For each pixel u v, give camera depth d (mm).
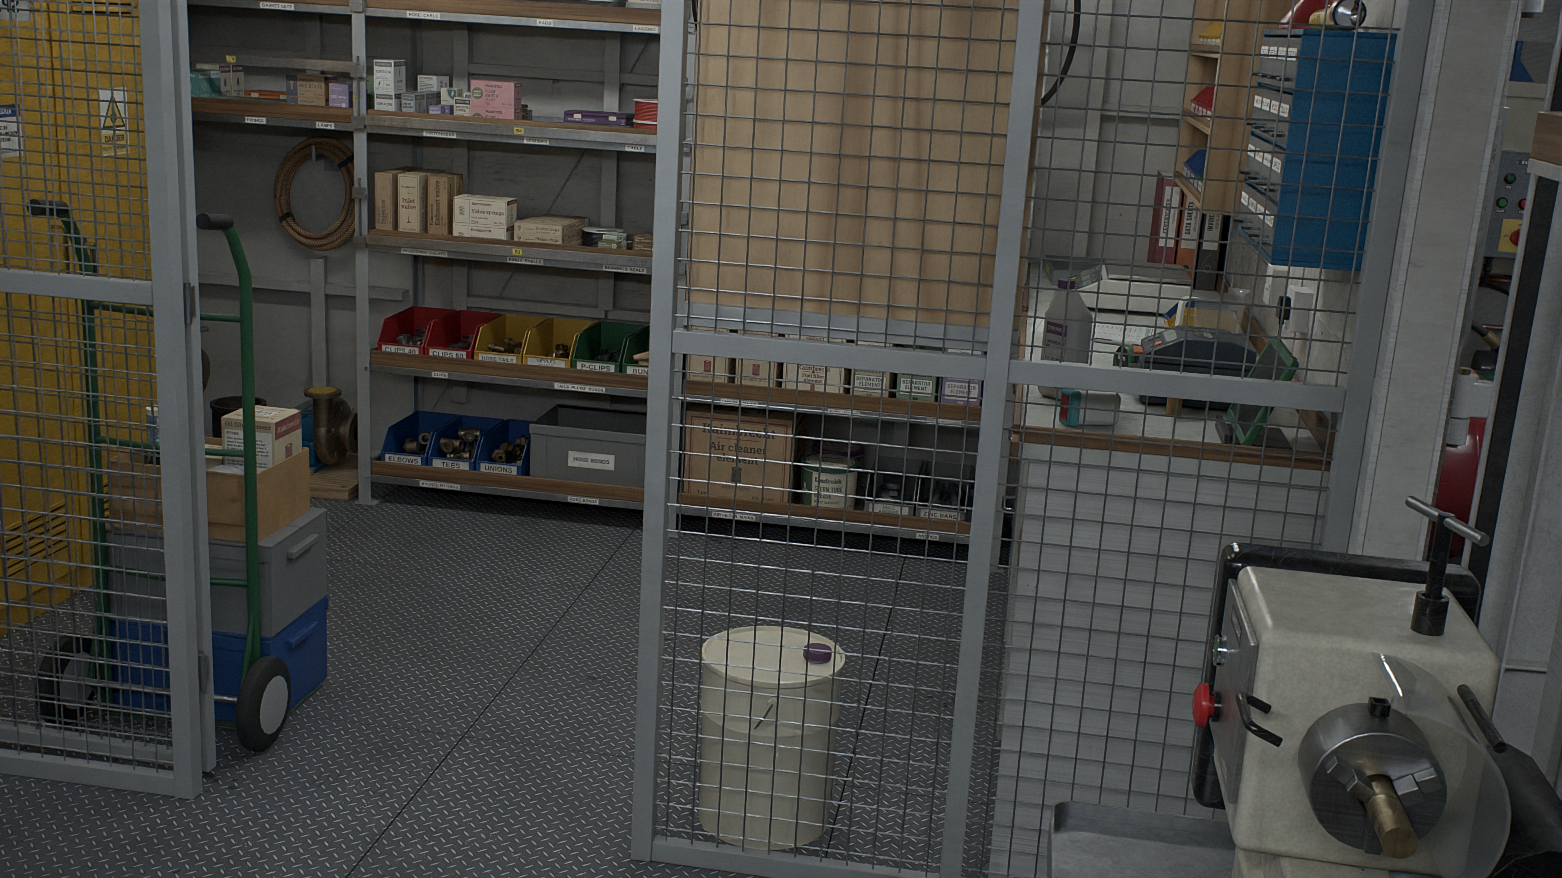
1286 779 1289
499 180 5155
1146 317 4073
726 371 4738
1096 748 2878
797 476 4988
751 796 3045
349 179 5117
